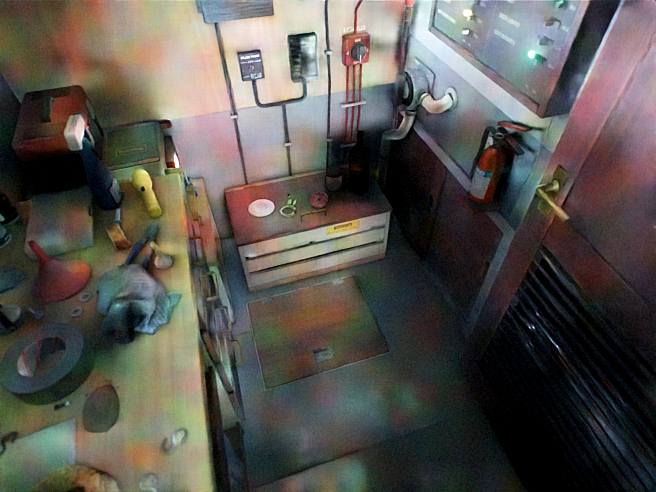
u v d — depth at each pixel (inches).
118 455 26.45
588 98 32.63
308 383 65.55
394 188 87.41
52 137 46.68
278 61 64.95
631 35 28.46
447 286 76.47
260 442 59.72
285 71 66.39
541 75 38.55
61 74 57.42
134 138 57.16
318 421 61.55
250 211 71.65
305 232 70.96
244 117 69.72
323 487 55.74
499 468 57.02
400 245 85.47
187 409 28.31
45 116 48.45
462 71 54.52
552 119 42.10
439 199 70.40
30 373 29.97
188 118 66.94
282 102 69.20
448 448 58.78
